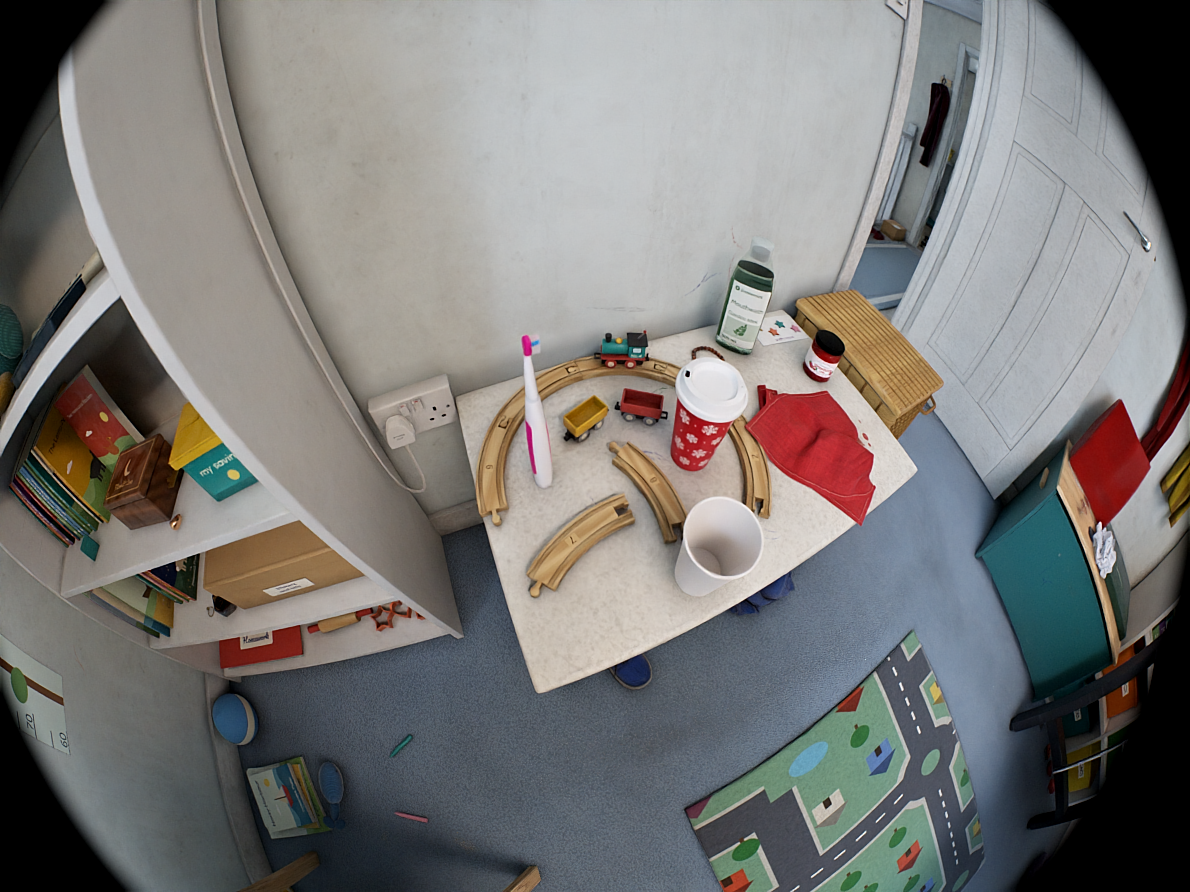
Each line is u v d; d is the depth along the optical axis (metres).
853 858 0.393
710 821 0.549
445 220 0.449
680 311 0.734
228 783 0.439
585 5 0.285
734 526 0.418
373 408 0.594
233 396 0.237
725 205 0.577
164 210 0.136
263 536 0.473
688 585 0.425
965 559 0.836
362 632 0.751
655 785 0.623
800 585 0.877
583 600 0.452
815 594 0.857
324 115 0.283
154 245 0.132
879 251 2.138
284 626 0.501
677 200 0.545
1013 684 0.513
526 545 0.495
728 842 0.509
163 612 0.427
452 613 0.807
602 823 0.573
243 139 0.247
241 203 0.256
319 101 0.268
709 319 0.780
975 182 0.672
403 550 0.619
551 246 0.539
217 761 0.454
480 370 0.662
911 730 0.572
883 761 0.546
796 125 0.478
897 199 2.323
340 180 0.350
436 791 0.604
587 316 0.663
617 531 0.506
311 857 0.400
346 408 0.503
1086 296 0.353
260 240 0.291
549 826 0.570
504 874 0.488
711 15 0.314
